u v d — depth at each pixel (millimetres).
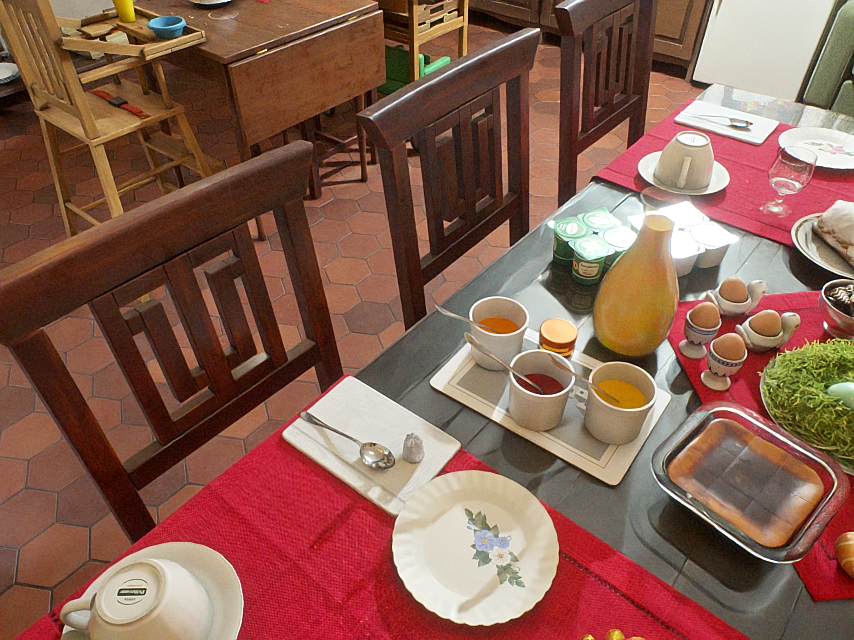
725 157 1507
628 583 761
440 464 876
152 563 678
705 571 781
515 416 924
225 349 983
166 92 2116
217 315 2257
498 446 917
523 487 833
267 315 1002
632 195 1407
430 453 889
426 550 787
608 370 915
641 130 1897
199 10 2347
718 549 802
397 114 1048
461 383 991
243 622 731
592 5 1477
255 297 972
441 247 1279
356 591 756
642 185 1419
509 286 1180
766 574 779
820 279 1189
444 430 938
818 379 905
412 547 782
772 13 3216
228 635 703
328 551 793
